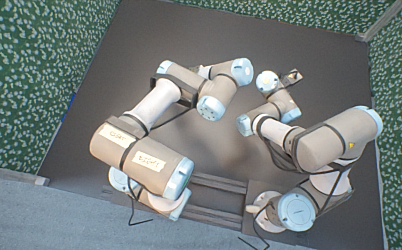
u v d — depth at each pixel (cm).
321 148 37.7
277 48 102.5
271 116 53.9
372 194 79.2
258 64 98.8
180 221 143.6
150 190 36.5
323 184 52.8
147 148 34.2
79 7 83.2
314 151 37.5
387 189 77.9
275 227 63.5
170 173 32.6
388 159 79.7
